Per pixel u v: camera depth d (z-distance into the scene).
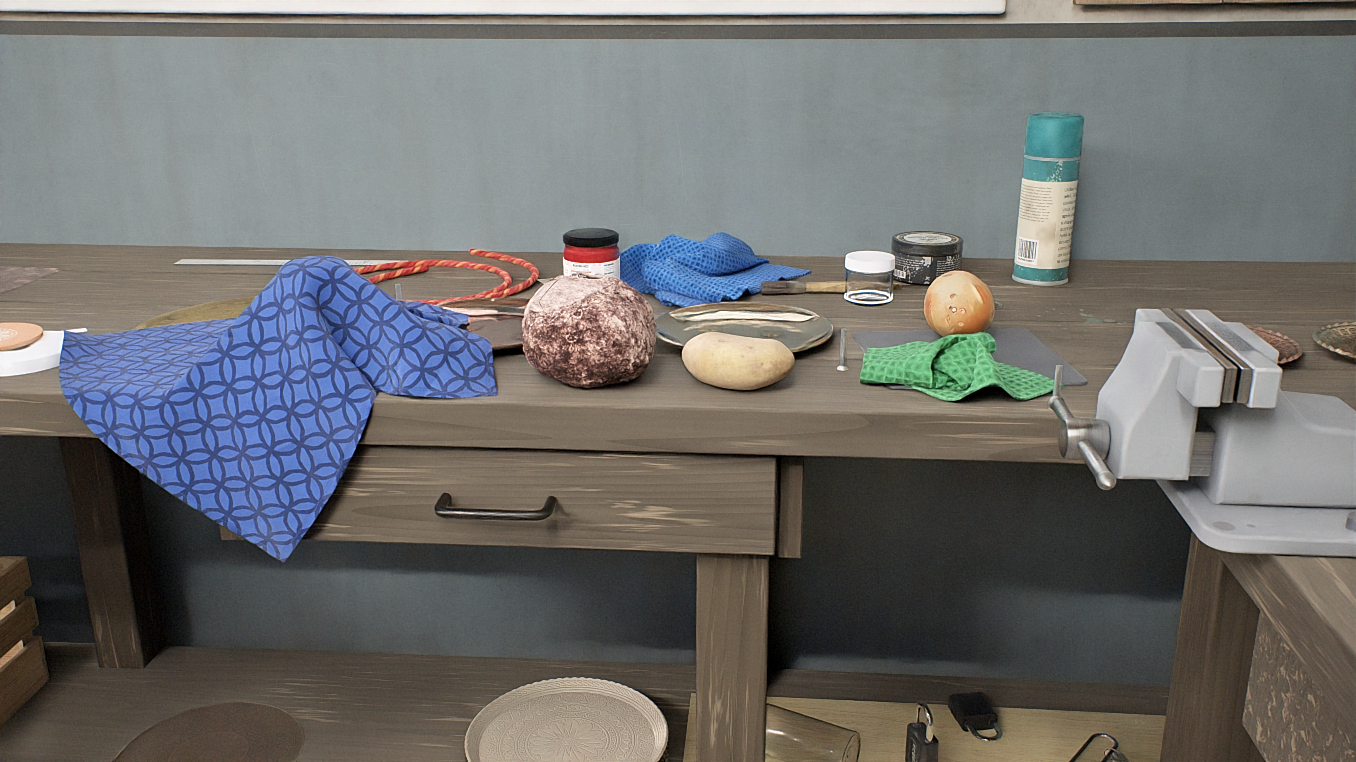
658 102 1.593
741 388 1.106
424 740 1.644
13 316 1.362
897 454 1.075
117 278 1.528
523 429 1.096
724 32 1.558
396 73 1.608
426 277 1.534
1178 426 0.829
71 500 1.735
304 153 1.653
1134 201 1.585
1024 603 1.783
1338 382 1.135
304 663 1.827
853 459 1.732
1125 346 1.242
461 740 1.644
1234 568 0.869
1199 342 0.832
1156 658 1.794
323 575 1.863
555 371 1.105
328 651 1.858
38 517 1.869
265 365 1.116
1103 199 1.587
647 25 1.562
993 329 1.290
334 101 1.627
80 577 1.898
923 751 1.541
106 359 1.208
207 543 1.861
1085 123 1.558
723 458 1.102
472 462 1.123
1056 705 1.717
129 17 1.614
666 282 1.409
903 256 1.481
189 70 1.629
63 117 1.664
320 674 1.799
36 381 1.152
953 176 1.593
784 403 1.086
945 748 1.620
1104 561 1.751
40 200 1.705
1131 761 1.595
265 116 1.641
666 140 1.608
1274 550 0.803
